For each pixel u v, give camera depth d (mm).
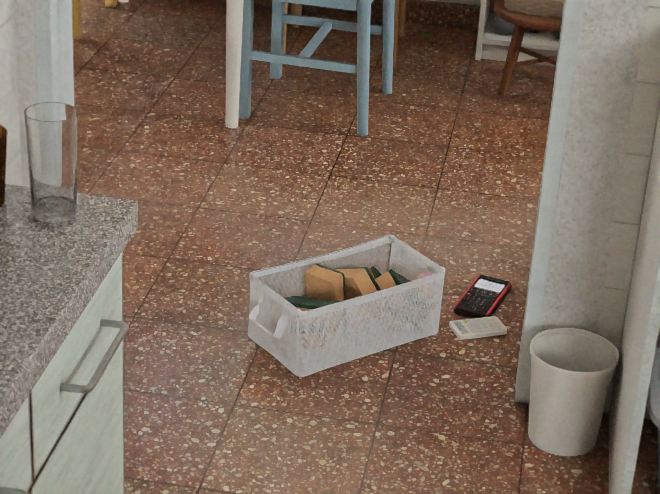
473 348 3497
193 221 4003
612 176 3044
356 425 3188
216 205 4097
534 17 4769
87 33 5258
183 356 3396
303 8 5587
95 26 5327
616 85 2960
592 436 3130
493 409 3272
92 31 5279
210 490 2959
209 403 3232
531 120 4768
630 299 3077
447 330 3564
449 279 3792
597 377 3039
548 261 3143
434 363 3428
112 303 2029
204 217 4028
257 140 4507
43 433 1796
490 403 3293
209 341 3460
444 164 4425
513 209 4177
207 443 3100
